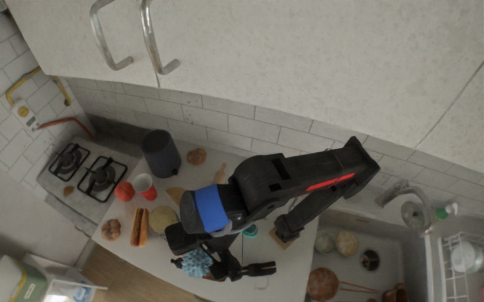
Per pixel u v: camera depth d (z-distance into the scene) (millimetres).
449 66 133
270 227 713
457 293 460
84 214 758
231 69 238
